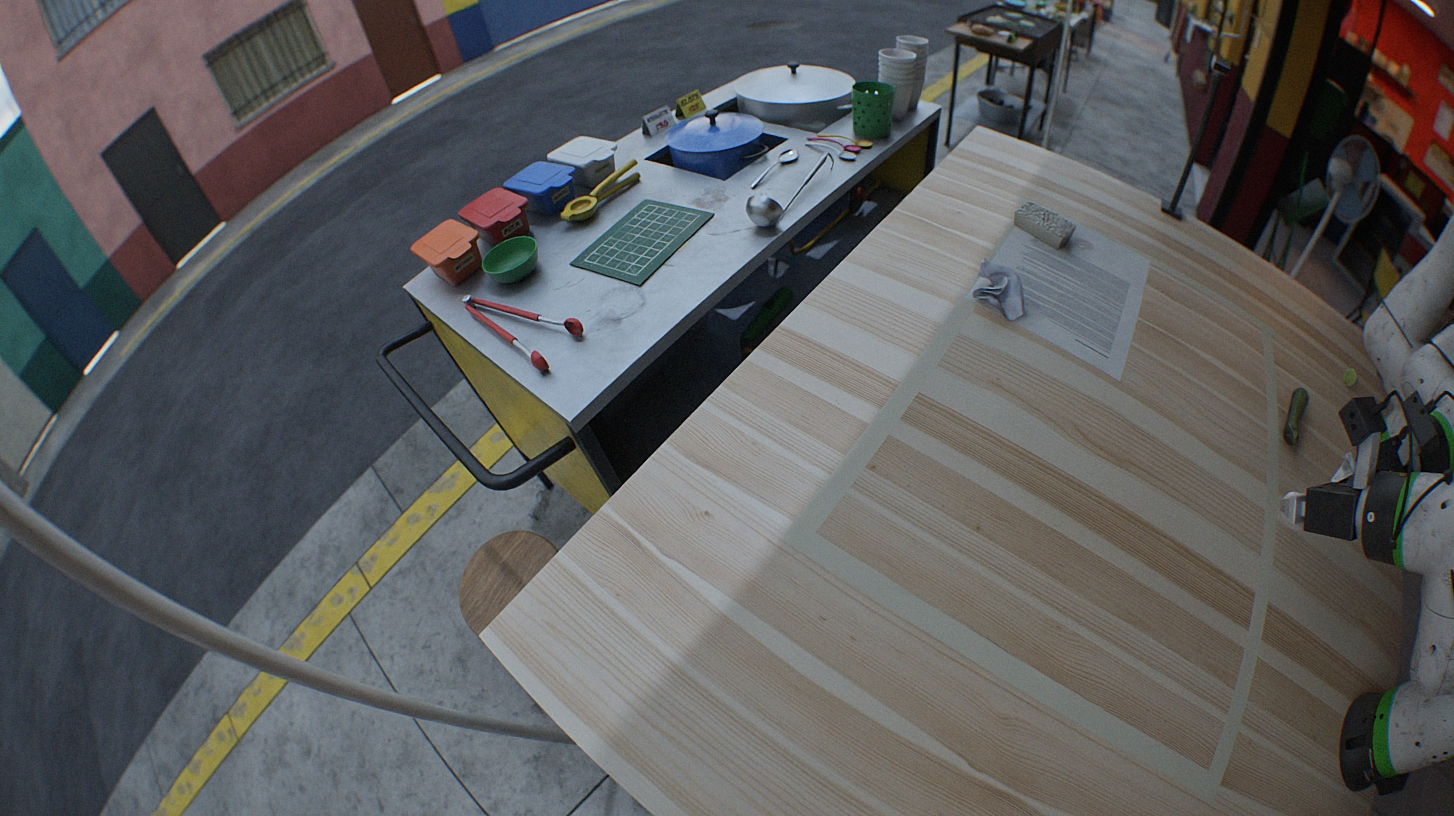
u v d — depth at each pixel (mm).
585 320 855
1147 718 403
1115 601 494
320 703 1324
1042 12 2623
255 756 1184
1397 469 259
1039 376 701
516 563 1132
